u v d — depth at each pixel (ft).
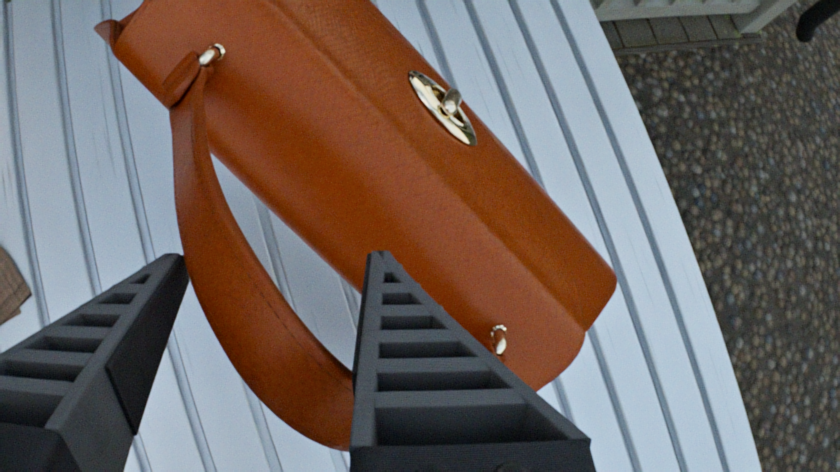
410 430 0.317
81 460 0.293
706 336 1.954
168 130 1.657
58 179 1.540
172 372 1.511
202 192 0.454
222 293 0.423
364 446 0.280
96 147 1.590
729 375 1.944
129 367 0.361
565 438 0.287
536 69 2.026
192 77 0.611
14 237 1.469
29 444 0.263
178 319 1.547
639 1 4.854
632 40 5.407
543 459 0.273
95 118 1.607
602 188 1.979
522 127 1.957
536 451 0.277
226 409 1.525
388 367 0.338
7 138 1.520
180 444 1.470
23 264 1.461
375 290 0.417
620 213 1.975
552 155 1.959
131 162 1.646
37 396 0.302
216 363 1.547
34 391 0.301
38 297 1.488
